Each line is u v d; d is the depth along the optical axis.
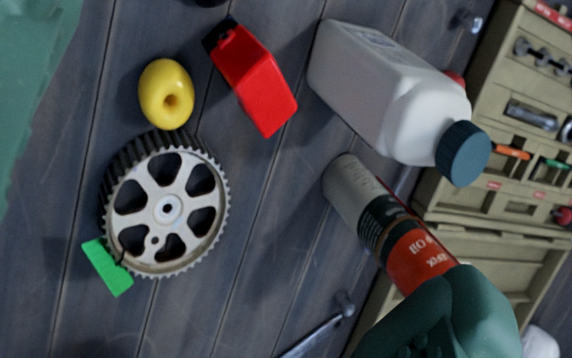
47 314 0.510
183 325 0.604
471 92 0.622
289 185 0.584
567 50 0.663
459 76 0.599
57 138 0.437
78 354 0.551
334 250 0.671
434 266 0.461
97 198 0.479
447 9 0.576
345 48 0.457
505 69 0.622
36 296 0.495
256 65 0.389
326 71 0.482
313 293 0.690
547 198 0.809
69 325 0.528
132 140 0.470
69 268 0.499
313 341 0.723
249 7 0.465
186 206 0.502
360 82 0.437
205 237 0.530
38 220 0.462
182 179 0.486
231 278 0.607
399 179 0.653
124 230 0.508
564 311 1.124
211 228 0.529
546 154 0.751
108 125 0.453
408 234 0.493
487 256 0.847
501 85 0.634
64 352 0.541
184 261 0.528
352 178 0.565
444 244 0.771
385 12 0.538
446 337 0.087
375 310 0.730
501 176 0.726
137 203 0.502
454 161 0.374
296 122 0.548
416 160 0.409
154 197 0.480
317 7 0.498
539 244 0.849
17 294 0.485
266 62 0.389
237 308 0.634
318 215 0.628
